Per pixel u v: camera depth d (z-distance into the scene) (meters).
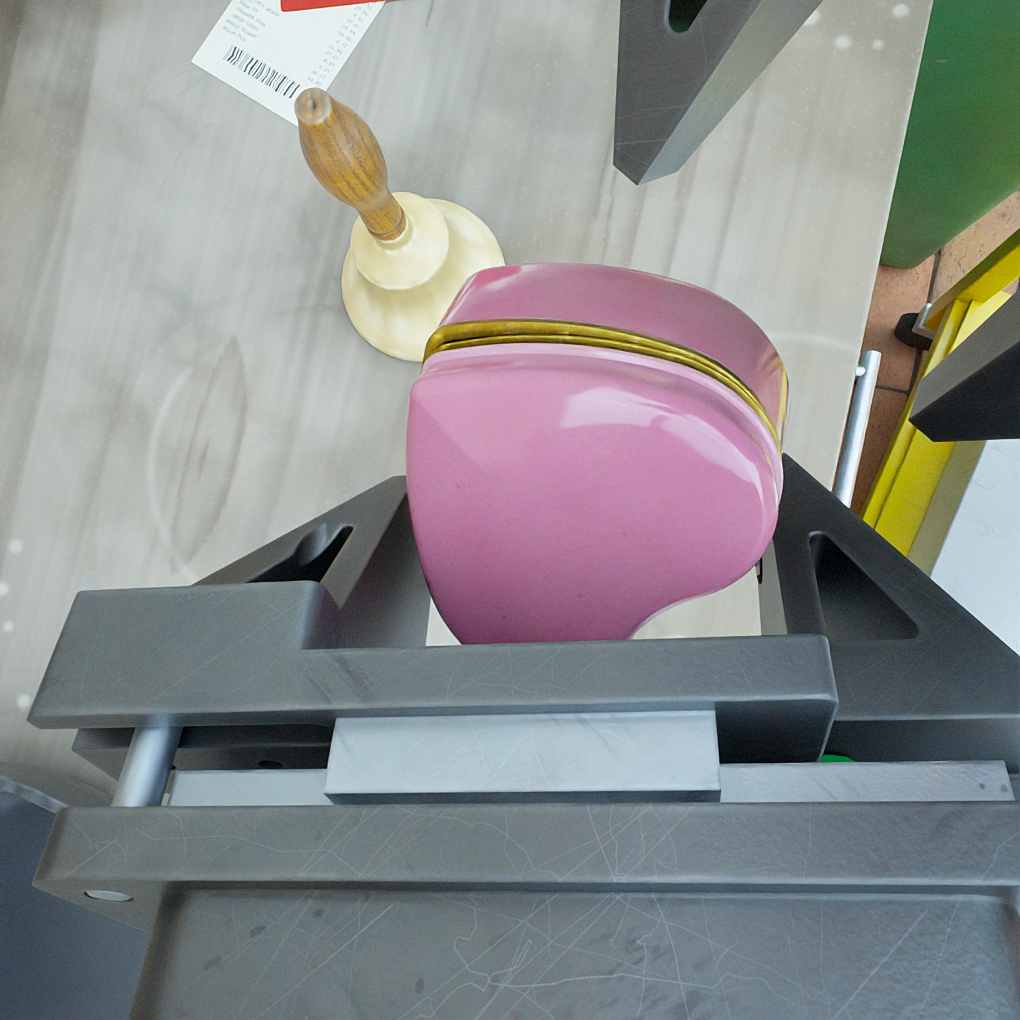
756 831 0.078
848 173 0.422
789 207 0.423
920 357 1.251
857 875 0.075
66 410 0.445
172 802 0.096
